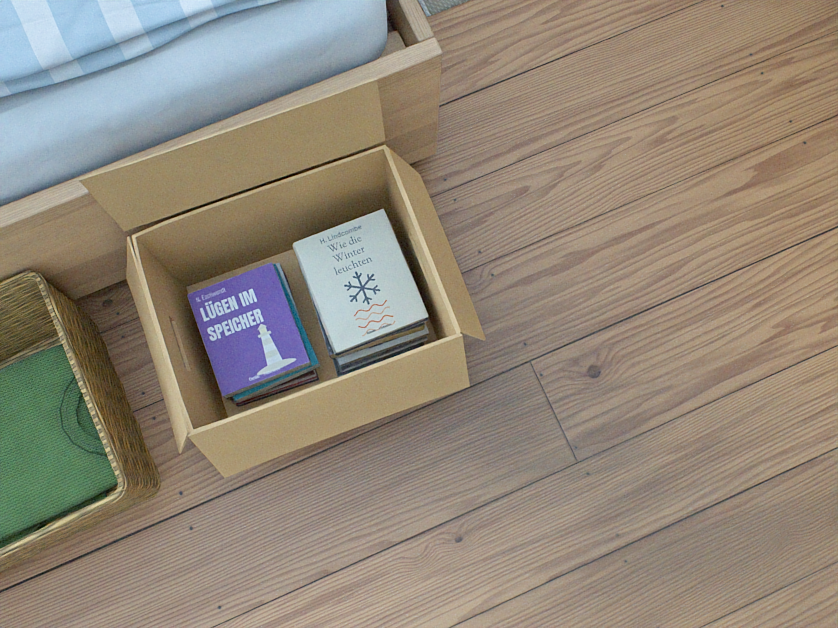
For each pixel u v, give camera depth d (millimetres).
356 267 1285
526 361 1445
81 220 1170
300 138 1124
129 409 1408
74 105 1024
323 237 1297
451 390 1269
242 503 1389
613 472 1400
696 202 1514
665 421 1420
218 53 1042
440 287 1167
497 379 1438
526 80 1572
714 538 1375
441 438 1414
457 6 1610
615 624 1343
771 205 1512
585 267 1485
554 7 1609
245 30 1043
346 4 1058
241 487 1396
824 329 1458
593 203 1514
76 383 1409
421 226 1201
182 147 1043
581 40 1592
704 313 1465
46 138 1034
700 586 1357
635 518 1383
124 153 1128
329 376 1432
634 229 1502
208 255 1369
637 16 1604
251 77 1085
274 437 1199
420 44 1156
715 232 1500
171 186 1118
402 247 1480
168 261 1329
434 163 1533
